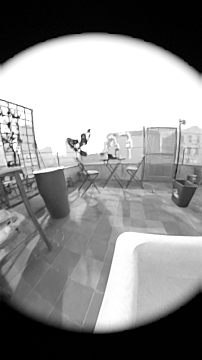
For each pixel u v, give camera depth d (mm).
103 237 756
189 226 651
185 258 85
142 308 70
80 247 663
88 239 745
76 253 606
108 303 51
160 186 1813
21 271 404
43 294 298
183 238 101
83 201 1492
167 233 662
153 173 2131
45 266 479
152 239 117
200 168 1616
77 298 300
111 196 1594
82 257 571
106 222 957
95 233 812
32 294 283
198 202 976
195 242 86
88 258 562
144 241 117
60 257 565
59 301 276
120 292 58
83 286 368
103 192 1803
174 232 647
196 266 80
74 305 264
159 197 1348
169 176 1977
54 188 883
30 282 349
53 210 974
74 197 1671
